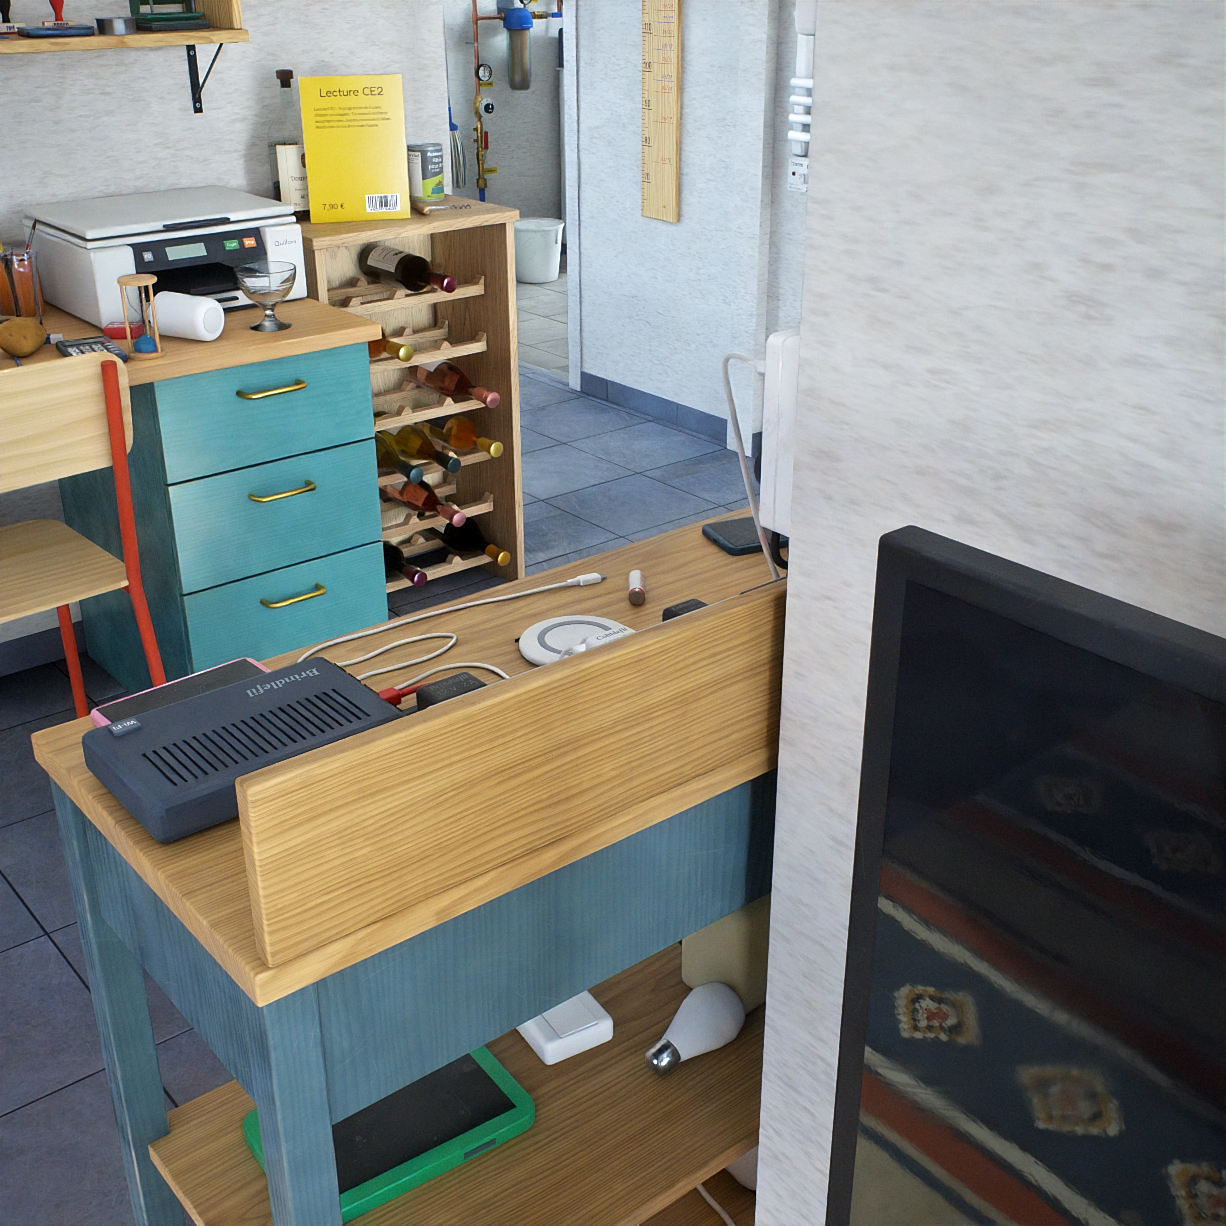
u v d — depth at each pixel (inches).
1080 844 24.27
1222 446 29.42
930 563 25.20
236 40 102.52
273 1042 35.21
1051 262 31.34
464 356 128.17
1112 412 31.17
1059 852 24.67
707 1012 53.27
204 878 37.46
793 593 40.55
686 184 162.08
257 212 102.76
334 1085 37.51
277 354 96.06
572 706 37.61
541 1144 50.16
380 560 108.12
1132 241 29.74
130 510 87.14
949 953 27.42
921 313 34.44
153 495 97.79
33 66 103.34
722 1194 62.72
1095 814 23.85
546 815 38.32
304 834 33.45
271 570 102.86
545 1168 49.18
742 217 154.52
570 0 168.38
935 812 26.70
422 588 131.43
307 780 33.00
